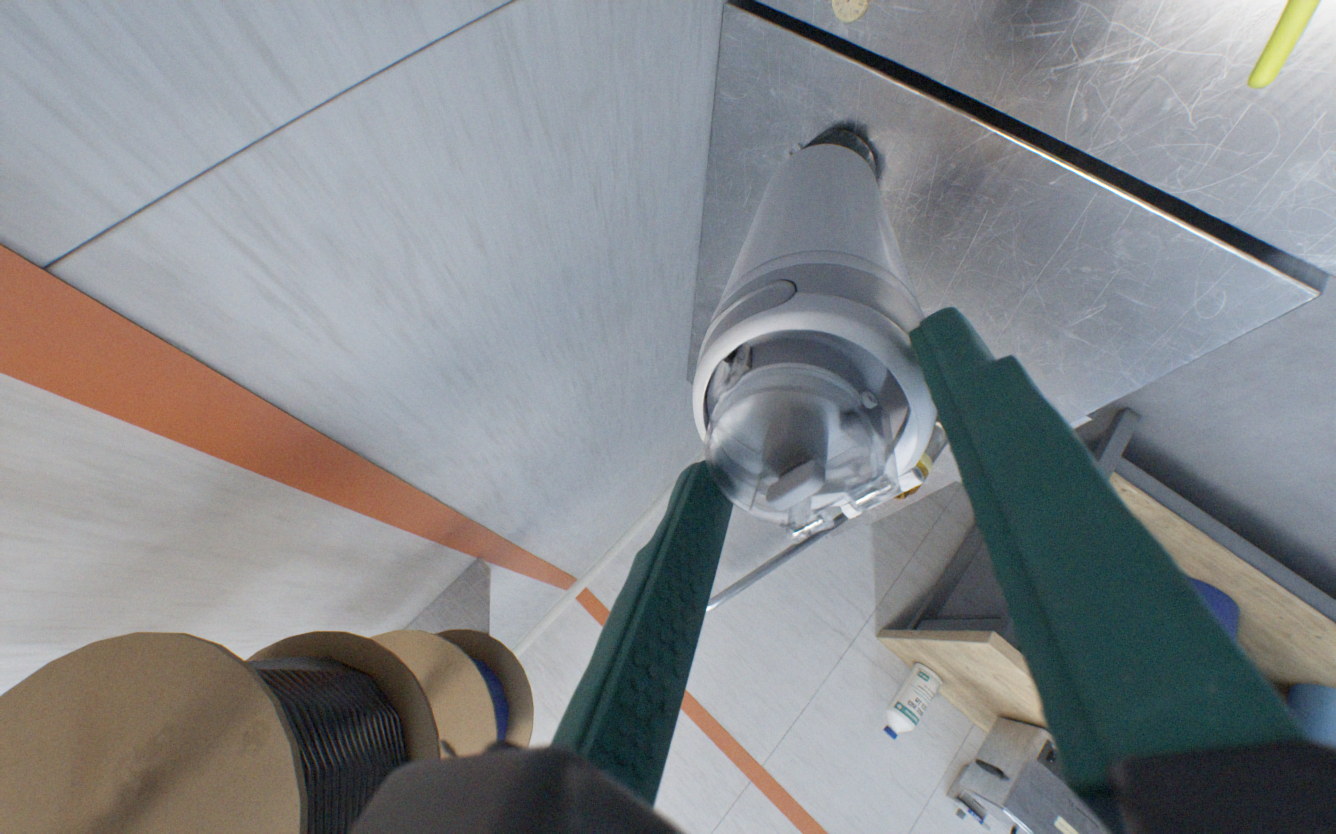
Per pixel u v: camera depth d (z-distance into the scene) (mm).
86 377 247
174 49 197
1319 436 1042
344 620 632
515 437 672
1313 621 1100
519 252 445
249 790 242
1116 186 316
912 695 1394
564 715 92
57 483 268
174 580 377
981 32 310
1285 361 1000
